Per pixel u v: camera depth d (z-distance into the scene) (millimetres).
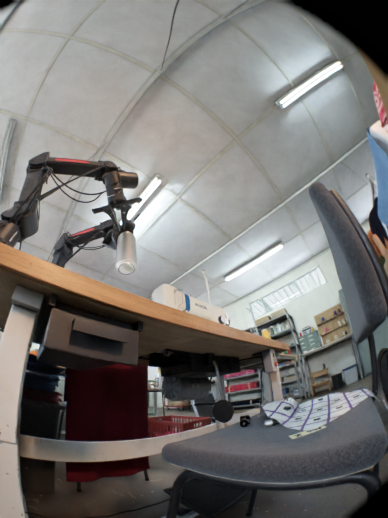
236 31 510
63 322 283
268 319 3723
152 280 4260
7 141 1521
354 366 1645
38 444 384
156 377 2151
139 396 893
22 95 1088
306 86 819
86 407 690
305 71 649
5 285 277
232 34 565
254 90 1150
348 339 2205
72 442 458
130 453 543
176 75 1151
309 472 67
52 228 2938
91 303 321
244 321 4636
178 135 1777
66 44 671
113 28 594
